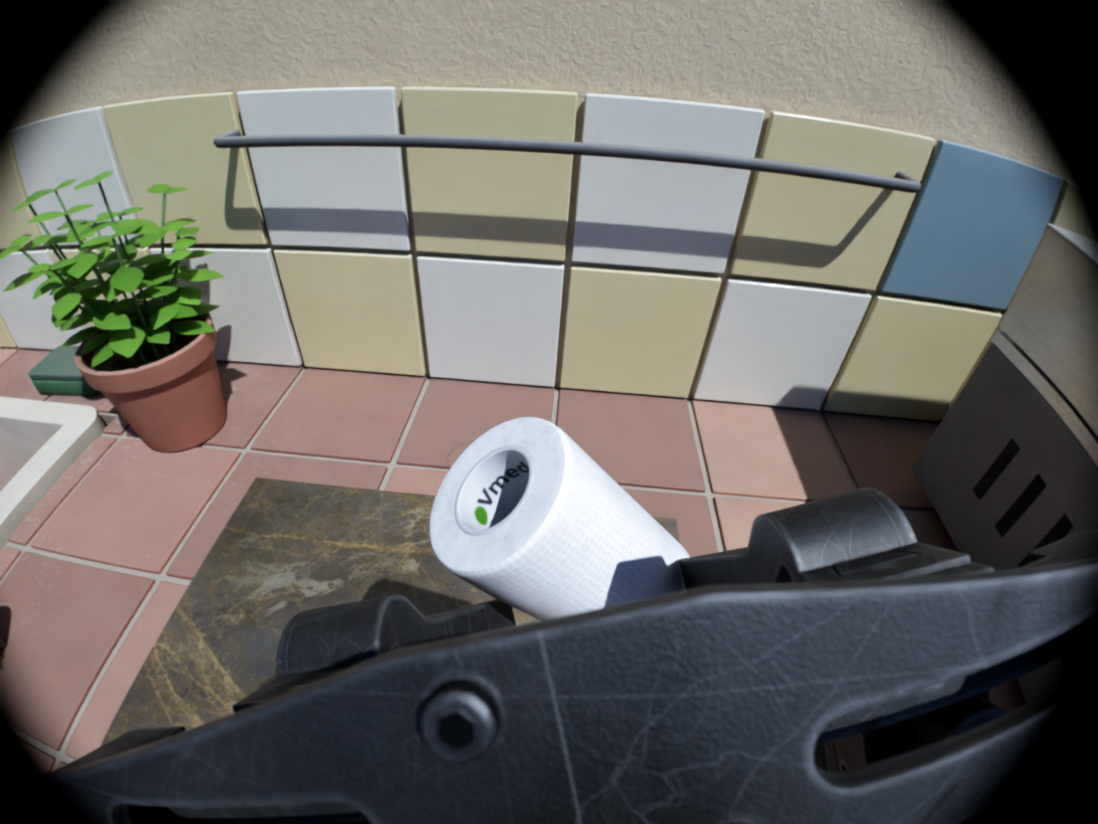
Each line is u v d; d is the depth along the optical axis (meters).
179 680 0.336
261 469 0.496
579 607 0.126
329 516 0.454
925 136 0.394
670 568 0.144
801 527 0.079
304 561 0.418
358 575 0.410
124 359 0.482
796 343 0.536
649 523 0.143
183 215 0.505
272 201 0.489
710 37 0.377
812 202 0.442
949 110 0.381
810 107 0.400
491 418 0.566
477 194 0.470
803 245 0.468
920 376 0.544
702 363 0.571
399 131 0.445
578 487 0.116
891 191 0.425
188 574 0.403
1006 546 0.361
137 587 0.391
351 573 0.411
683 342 0.550
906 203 0.429
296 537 0.436
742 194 0.445
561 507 0.111
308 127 0.441
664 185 0.448
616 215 0.470
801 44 0.370
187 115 0.438
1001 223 0.425
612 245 0.489
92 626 0.361
